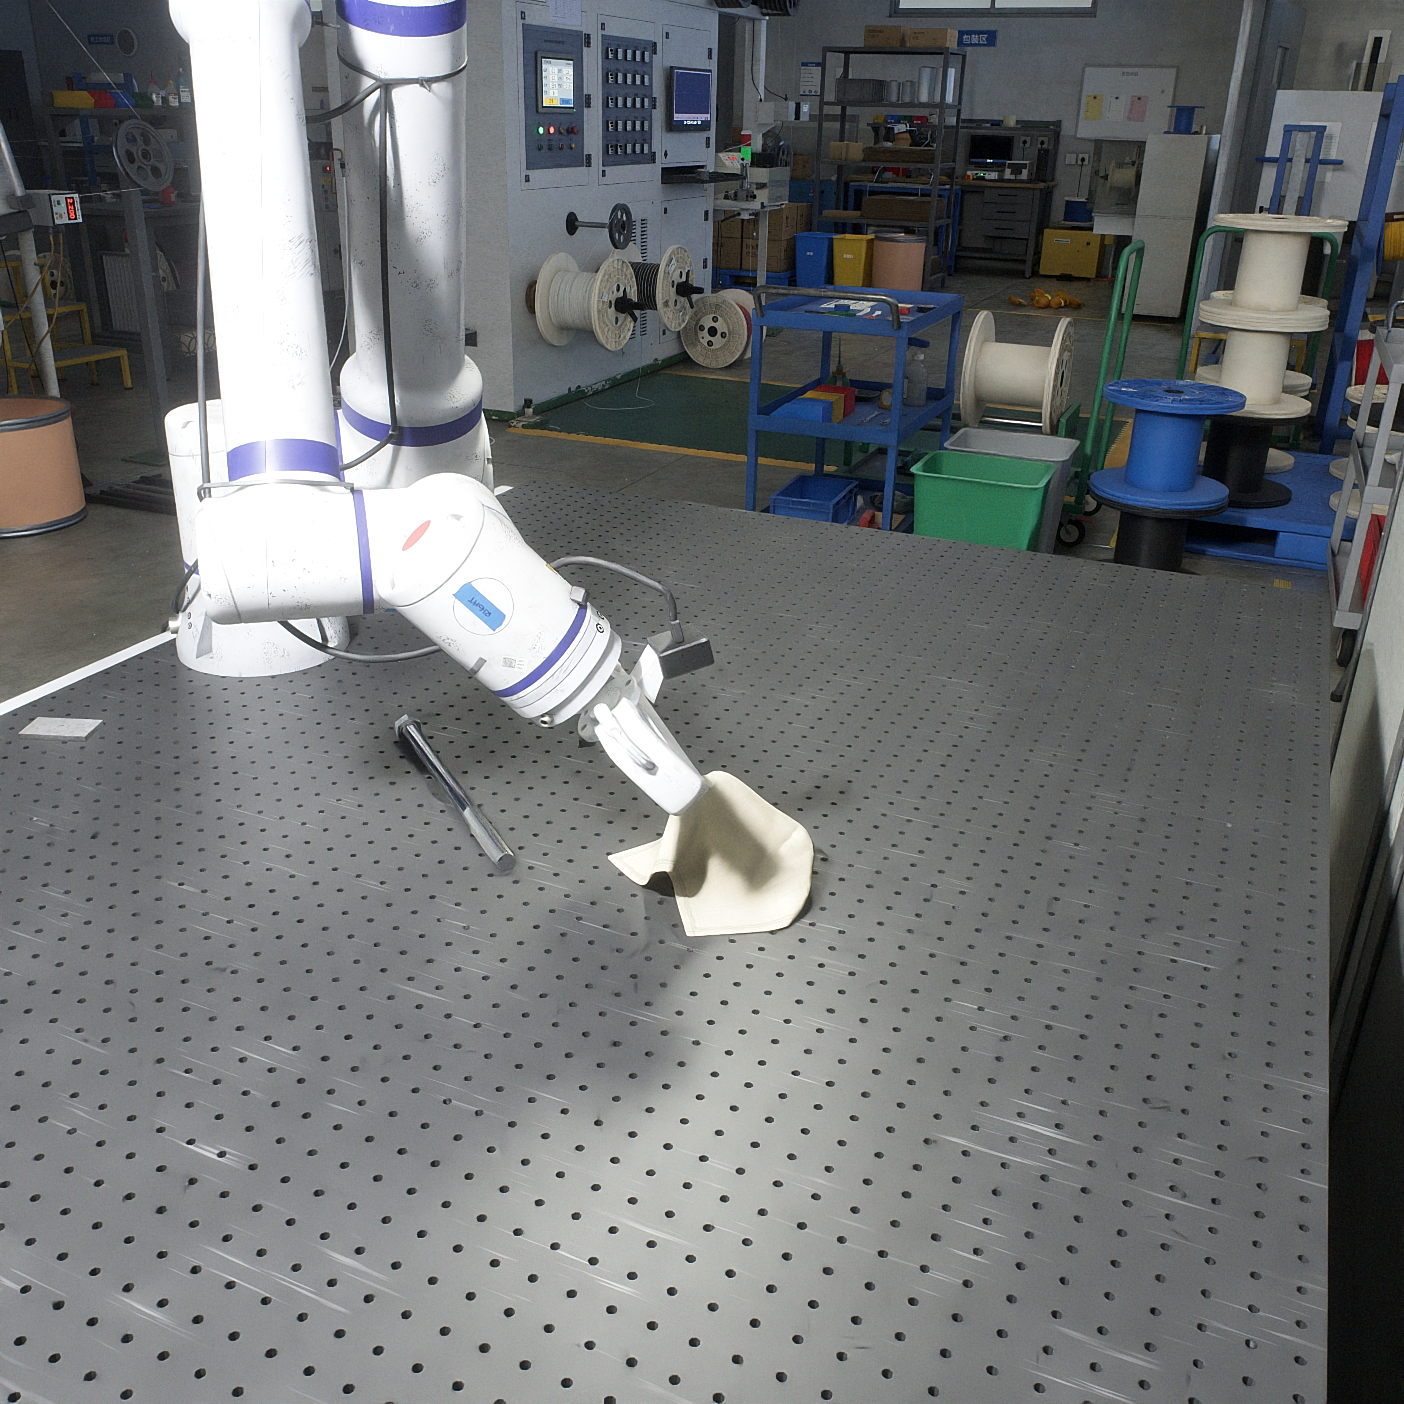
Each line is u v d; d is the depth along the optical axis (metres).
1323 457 5.083
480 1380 0.683
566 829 1.206
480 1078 0.895
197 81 1.056
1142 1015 0.975
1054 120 11.900
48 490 4.294
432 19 1.163
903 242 10.010
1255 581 4.155
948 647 1.641
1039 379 4.396
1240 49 8.135
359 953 1.023
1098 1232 0.783
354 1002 0.968
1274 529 4.281
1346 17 10.757
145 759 1.314
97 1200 0.788
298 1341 0.702
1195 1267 0.761
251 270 1.026
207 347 6.956
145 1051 0.912
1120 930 1.077
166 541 4.274
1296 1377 0.695
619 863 1.152
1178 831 1.229
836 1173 0.822
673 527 2.084
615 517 2.132
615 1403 0.672
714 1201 0.799
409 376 1.407
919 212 10.418
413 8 1.149
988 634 1.686
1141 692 1.526
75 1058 0.904
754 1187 0.810
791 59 12.618
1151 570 1.941
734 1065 0.914
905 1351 0.705
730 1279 0.746
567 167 5.966
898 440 3.735
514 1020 0.953
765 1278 0.747
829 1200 0.802
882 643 1.648
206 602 1.003
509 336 5.804
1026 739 1.403
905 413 4.102
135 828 1.190
